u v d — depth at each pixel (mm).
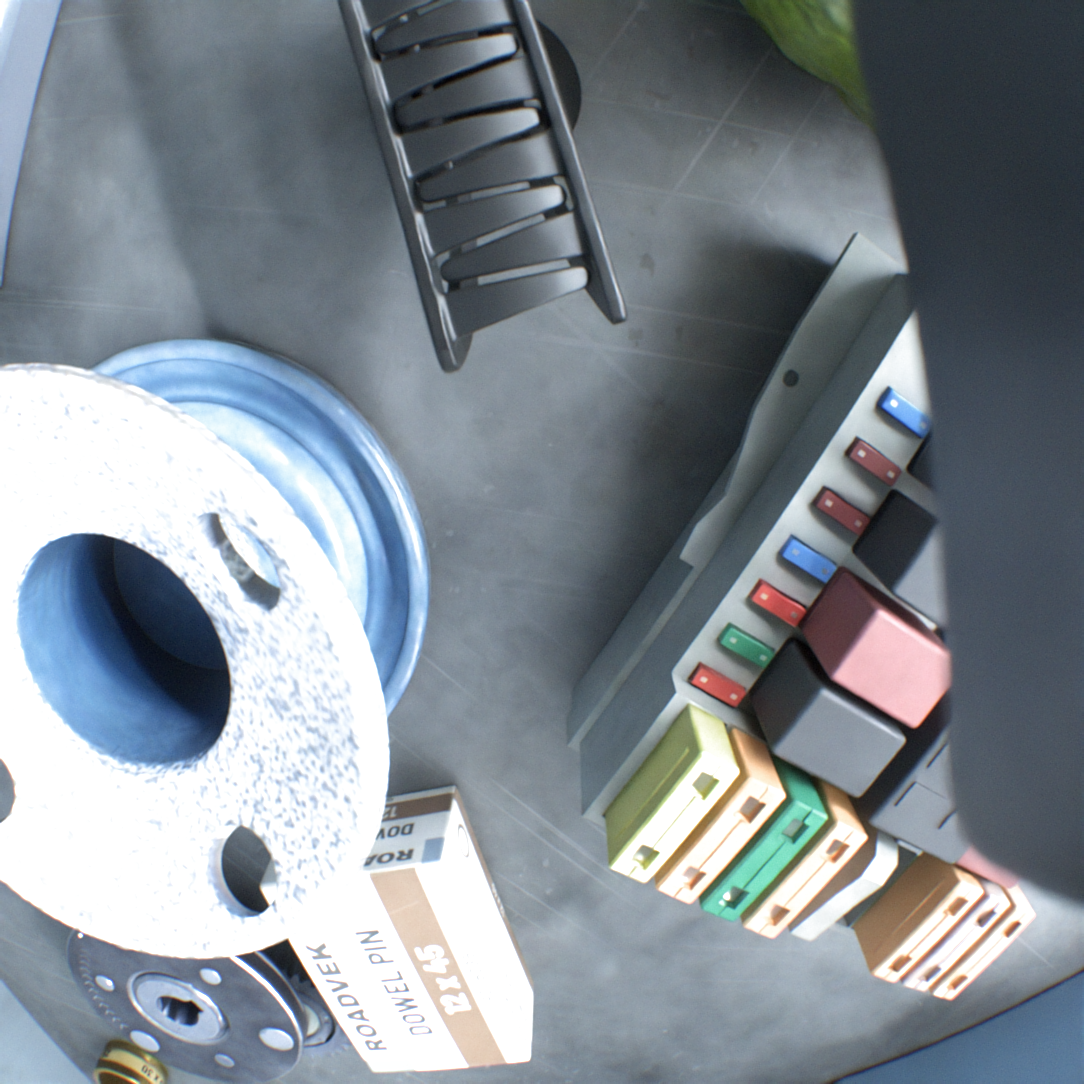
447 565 212
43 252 193
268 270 194
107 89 181
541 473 205
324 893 144
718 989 250
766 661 165
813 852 150
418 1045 215
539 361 198
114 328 198
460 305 135
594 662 217
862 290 167
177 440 122
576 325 196
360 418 194
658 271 192
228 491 124
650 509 207
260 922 149
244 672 151
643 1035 257
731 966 247
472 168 131
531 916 242
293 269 194
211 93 182
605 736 182
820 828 152
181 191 189
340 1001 211
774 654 165
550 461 205
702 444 203
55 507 142
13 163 181
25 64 168
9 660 157
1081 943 249
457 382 200
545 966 247
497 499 207
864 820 163
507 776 228
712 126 183
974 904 157
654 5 175
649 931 243
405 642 204
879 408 153
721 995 251
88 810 160
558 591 213
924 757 146
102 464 132
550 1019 255
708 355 197
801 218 188
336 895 144
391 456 199
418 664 220
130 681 194
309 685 139
